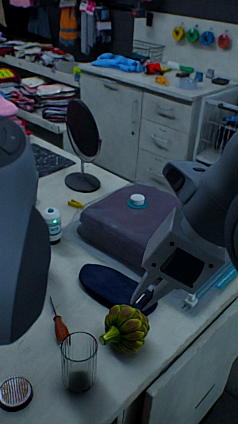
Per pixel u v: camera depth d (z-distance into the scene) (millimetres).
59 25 3642
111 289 932
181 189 475
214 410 1502
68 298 931
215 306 941
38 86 3313
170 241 482
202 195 440
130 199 1147
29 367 766
